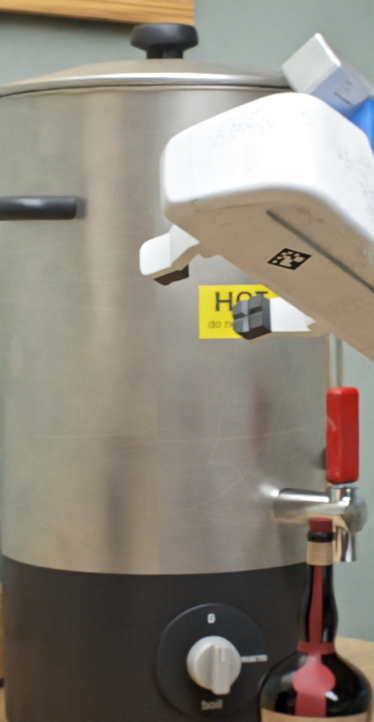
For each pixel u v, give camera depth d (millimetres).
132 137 1079
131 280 1084
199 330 1085
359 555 1652
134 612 1094
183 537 1090
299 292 882
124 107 1079
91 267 1090
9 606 1158
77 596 1106
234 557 1098
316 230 837
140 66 1102
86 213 1090
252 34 1543
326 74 861
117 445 1091
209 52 1510
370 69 1642
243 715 1106
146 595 1092
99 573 1099
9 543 1153
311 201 794
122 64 1116
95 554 1099
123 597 1094
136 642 1095
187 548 1091
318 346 1139
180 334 1084
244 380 1096
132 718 1098
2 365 1157
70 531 1106
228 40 1524
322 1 1598
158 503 1089
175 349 1084
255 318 935
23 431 1130
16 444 1138
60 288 1101
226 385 1091
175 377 1085
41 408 1115
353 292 884
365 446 1652
